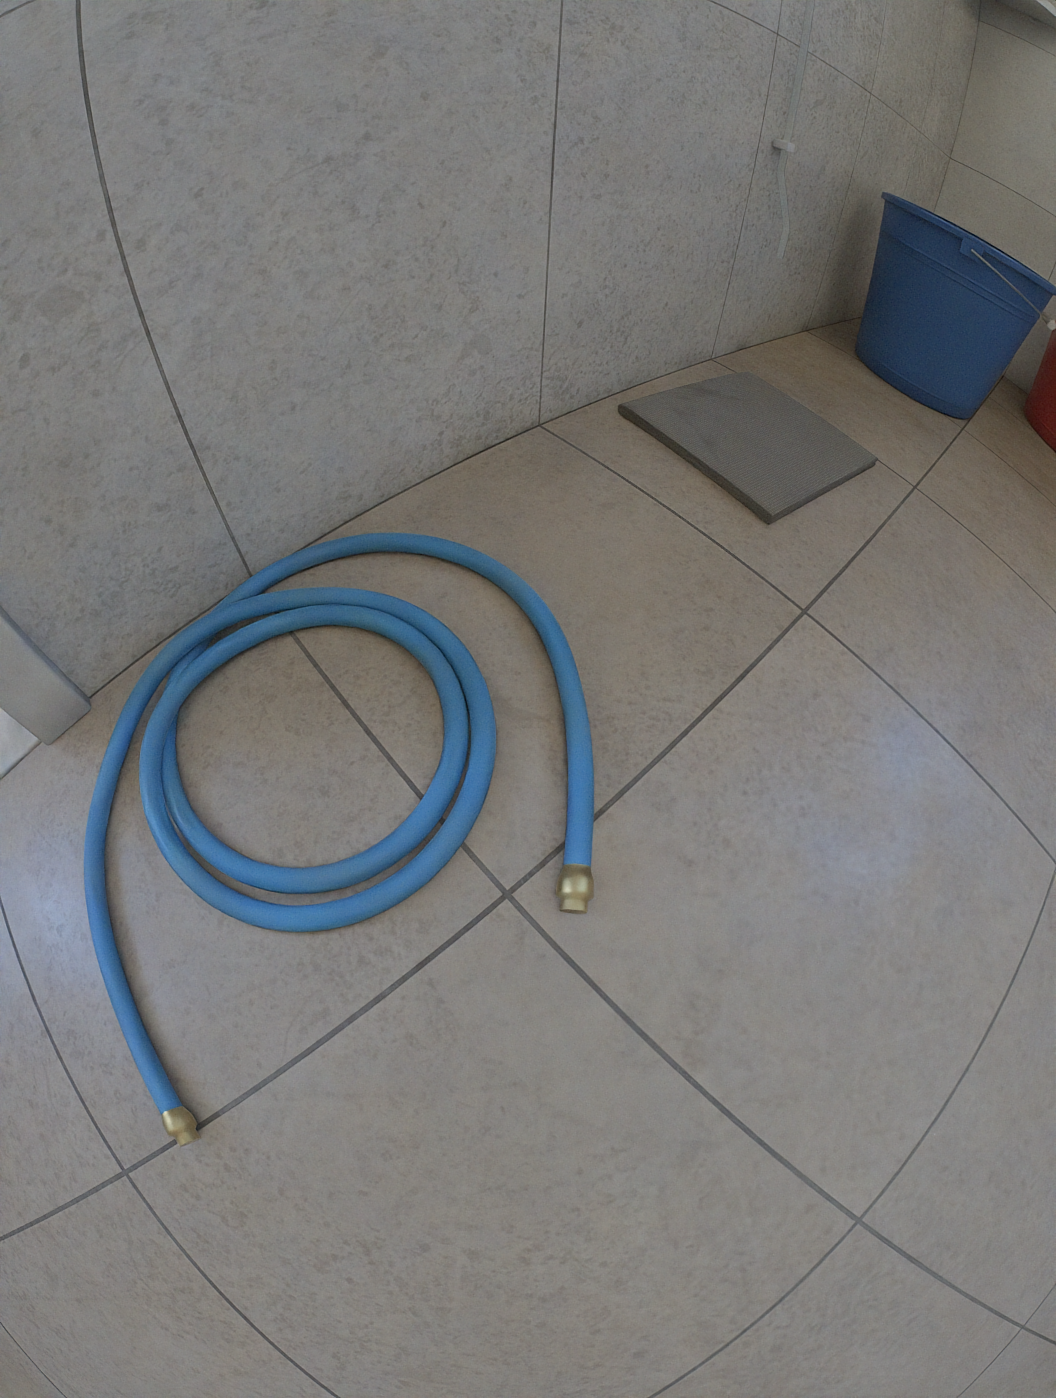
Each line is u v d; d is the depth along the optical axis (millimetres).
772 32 214
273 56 122
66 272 150
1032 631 405
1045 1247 124
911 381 604
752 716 347
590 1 159
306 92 153
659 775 325
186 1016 240
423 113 201
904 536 453
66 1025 223
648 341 507
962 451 567
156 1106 210
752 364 611
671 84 251
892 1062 234
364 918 269
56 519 240
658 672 361
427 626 357
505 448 479
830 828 309
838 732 343
